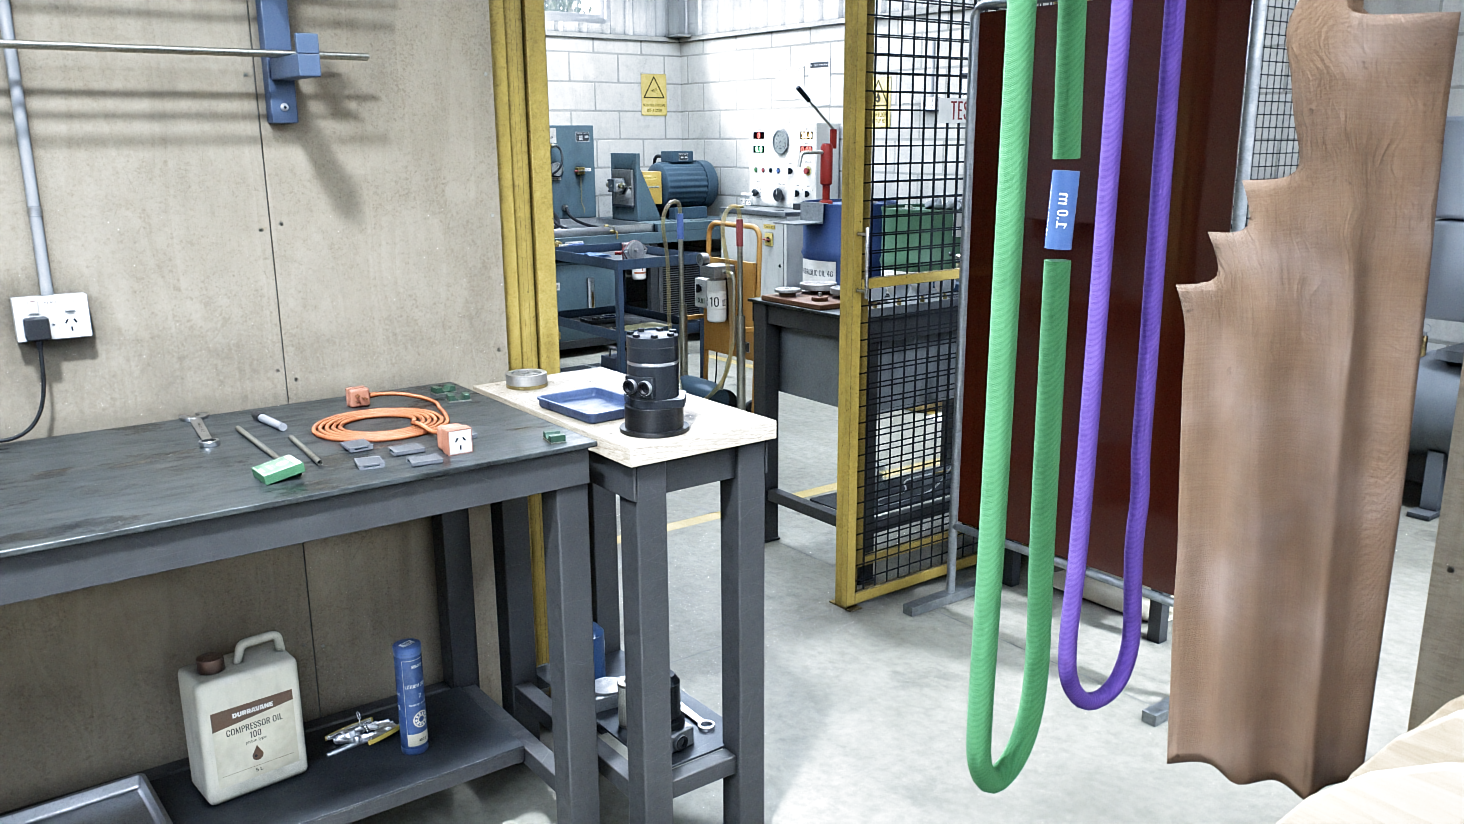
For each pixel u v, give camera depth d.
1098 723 2.853
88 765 2.264
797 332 3.916
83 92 2.043
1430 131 1.077
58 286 2.077
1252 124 2.598
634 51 8.303
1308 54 1.097
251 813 2.133
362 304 2.419
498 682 2.799
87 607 2.208
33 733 2.193
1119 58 0.929
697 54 8.371
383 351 2.466
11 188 2.006
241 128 2.212
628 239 7.571
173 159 2.151
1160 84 0.971
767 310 3.926
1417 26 1.051
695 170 8.145
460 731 2.423
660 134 8.567
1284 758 1.234
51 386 2.100
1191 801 2.519
